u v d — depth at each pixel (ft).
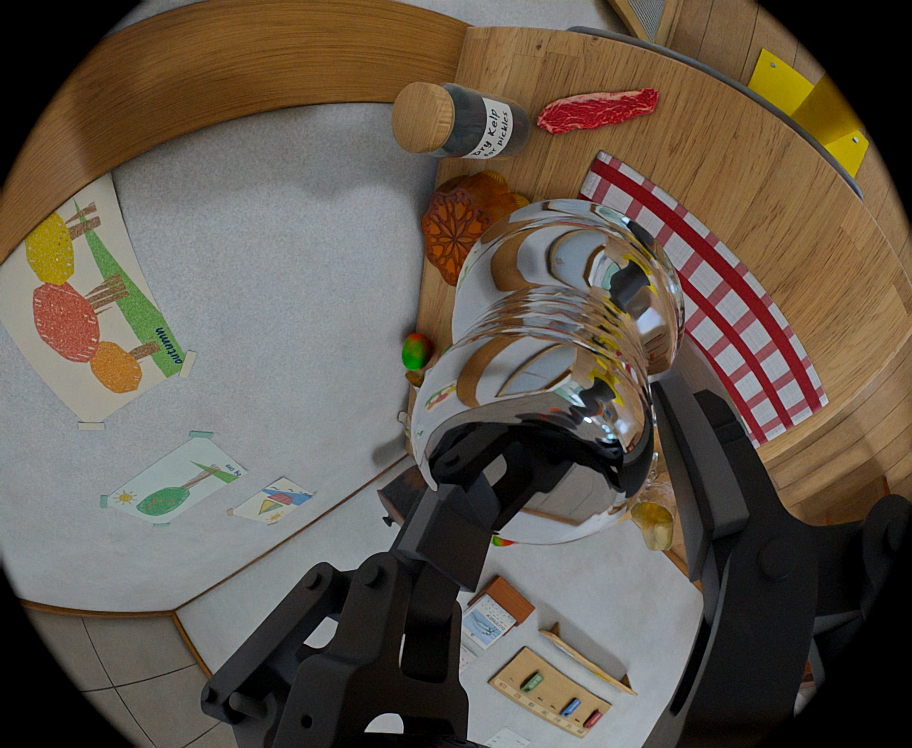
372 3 0.344
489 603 3.389
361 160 0.954
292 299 1.239
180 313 0.805
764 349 0.537
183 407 1.060
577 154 0.736
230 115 0.443
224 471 1.592
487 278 0.234
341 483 3.506
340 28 0.393
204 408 1.184
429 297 1.865
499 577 3.583
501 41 0.567
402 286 1.782
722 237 0.524
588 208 0.237
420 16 0.466
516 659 2.835
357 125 0.808
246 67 0.341
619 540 4.270
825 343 0.324
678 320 0.242
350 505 4.070
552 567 3.901
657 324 0.183
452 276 1.321
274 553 3.309
